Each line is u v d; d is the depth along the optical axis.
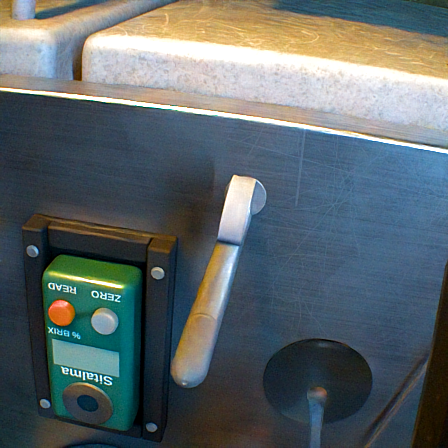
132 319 0.345
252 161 0.328
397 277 0.345
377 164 0.319
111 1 0.536
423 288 0.346
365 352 0.371
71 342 0.354
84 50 0.372
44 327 0.373
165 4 0.639
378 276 0.347
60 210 0.358
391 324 0.359
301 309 0.363
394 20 0.651
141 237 0.347
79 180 0.348
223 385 0.397
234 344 0.381
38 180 0.351
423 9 0.903
